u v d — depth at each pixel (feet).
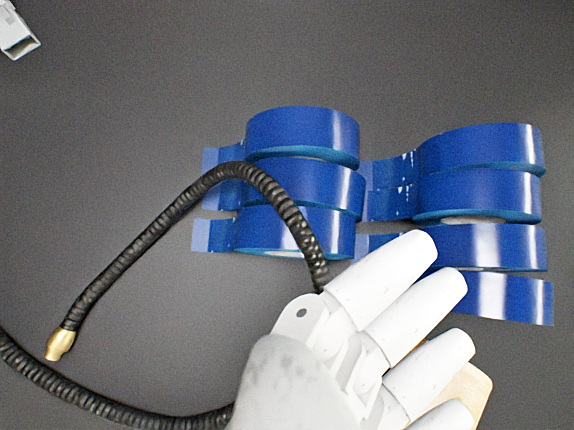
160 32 1.251
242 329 1.096
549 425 1.094
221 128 1.203
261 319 1.104
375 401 0.338
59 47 1.222
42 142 1.163
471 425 0.370
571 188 1.230
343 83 1.254
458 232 0.893
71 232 1.120
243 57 1.251
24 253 1.102
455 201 0.906
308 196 0.845
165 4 1.271
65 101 1.191
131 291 1.099
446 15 1.321
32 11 1.240
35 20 1.235
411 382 0.339
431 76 1.276
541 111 1.274
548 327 1.145
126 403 1.045
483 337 1.129
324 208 0.899
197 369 1.070
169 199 1.153
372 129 1.230
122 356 1.066
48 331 1.067
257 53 1.256
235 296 1.112
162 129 1.192
